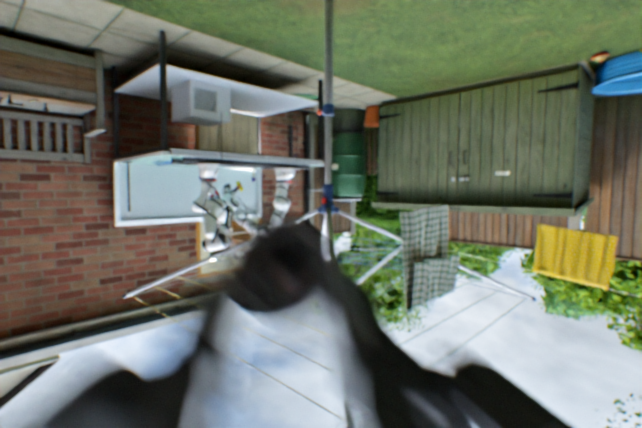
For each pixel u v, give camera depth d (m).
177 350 0.082
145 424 0.060
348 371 0.092
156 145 3.747
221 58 3.103
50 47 2.681
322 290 0.097
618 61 3.048
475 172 3.820
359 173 5.099
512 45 2.808
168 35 2.634
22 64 2.574
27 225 3.033
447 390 0.078
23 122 2.945
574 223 3.965
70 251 3.258
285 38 2.693
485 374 0.079
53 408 0.069
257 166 3.459
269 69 3.393
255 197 4.537
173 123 3.860
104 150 3.409
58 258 3.197
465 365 0.079
